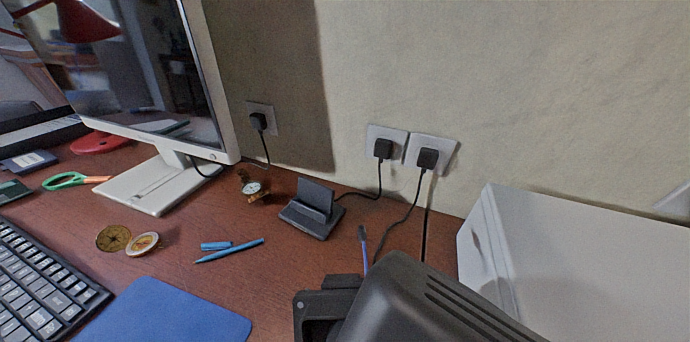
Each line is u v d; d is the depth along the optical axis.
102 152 0.637
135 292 0.331
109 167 0.586
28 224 0.430
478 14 0.279
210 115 0.376
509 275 0.220
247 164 0.613
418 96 0.365
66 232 0.418
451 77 0.331
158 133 0.457
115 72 0.403
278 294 0.337
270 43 0.411
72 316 0.293
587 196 0.356
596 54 0.260
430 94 0.356
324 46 0.376
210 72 0.344
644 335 0.177
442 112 0.366
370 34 0.338
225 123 0.394
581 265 0.226
